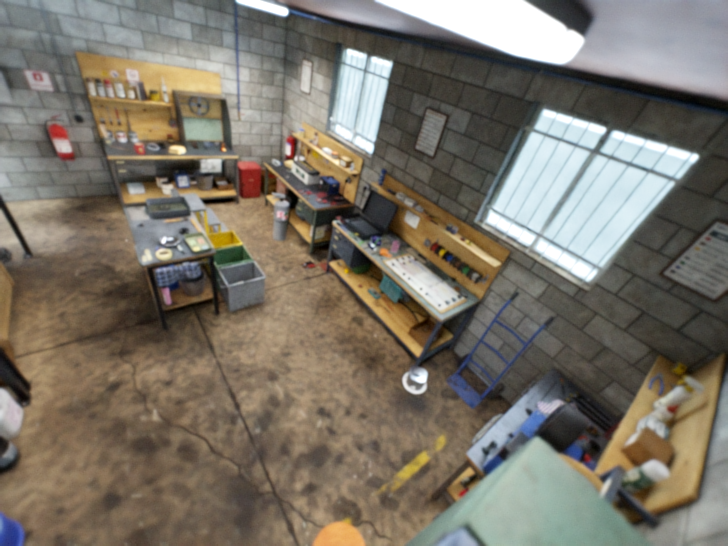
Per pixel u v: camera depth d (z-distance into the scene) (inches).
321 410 109.22
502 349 125.06
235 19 171.98
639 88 77.02
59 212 164.43
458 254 129.51
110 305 125.10
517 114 99.96
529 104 96.62
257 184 219.45
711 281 75.08
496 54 100.62
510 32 25.06
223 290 134.26
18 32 133.12
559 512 30.96
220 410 101.89
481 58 102.99
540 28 26.32
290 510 85.01
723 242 72.06
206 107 187.49
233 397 106.19
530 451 35.58
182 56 169.07
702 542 38.04
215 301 127.74
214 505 82.41
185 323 125.93
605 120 86.35
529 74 94.71
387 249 142.46
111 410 95.11
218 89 186.87
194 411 99.94
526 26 25.25
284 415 105.07
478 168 114.63
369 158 159.66
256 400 107.09
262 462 92.65
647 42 33.82
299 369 120.37
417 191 139.97
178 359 112.92
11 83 140.16
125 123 170.64
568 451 76.35
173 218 124.02
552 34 27.73
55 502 76.55
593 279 97.68
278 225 181.32
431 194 134.26
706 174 71.87
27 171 159.97
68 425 89.72
